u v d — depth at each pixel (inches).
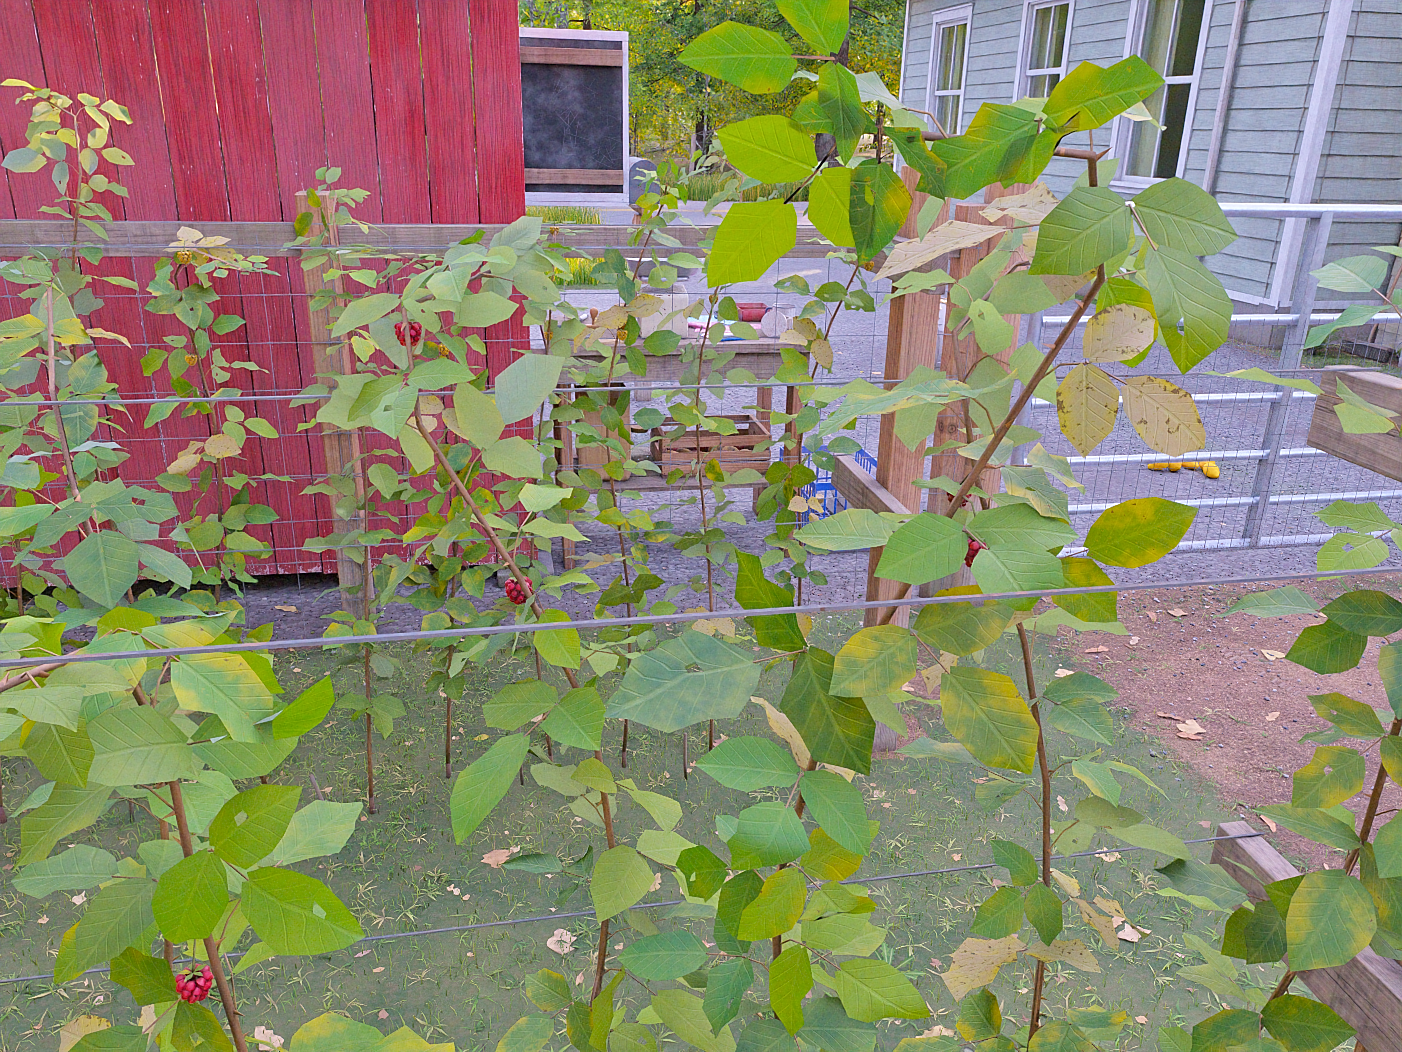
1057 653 127.38
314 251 82.56
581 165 148.83
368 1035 29.59
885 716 26.56
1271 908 37.56
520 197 126.03
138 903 25.01
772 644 26.40
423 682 117.09
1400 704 29.10
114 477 128.29
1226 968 43.32
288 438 130.64
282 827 23.73
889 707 26.28
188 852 24.98
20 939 79.68
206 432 128.52
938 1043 40.74
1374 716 33.37
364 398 30.75
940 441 132.77
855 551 156.42
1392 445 39.84
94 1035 25.04
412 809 94.81
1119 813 36.88
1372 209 132.83
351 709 110.50
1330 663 32.61
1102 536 33.67
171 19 113.03
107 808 33.78
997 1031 40.25
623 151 149.15
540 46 142.55
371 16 116.50
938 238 22.23
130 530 33.50
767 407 163.23
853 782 101.30
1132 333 23.50
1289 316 136.20
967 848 92.17
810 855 27.78
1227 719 114.14
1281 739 110.61
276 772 99.92
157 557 32.85
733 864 24.60
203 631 21.10
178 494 130.44
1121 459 138.73
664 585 143.62
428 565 148.09
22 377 82.47
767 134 16.63
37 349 121.72
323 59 117.06
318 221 109.02
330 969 77.59
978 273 35.17
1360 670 125.25
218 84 115.96
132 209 118.60
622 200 151.44
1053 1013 75.35
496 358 132.11
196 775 31.95
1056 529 23.88
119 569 31.63
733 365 141.44
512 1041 35.77
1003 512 24.20
